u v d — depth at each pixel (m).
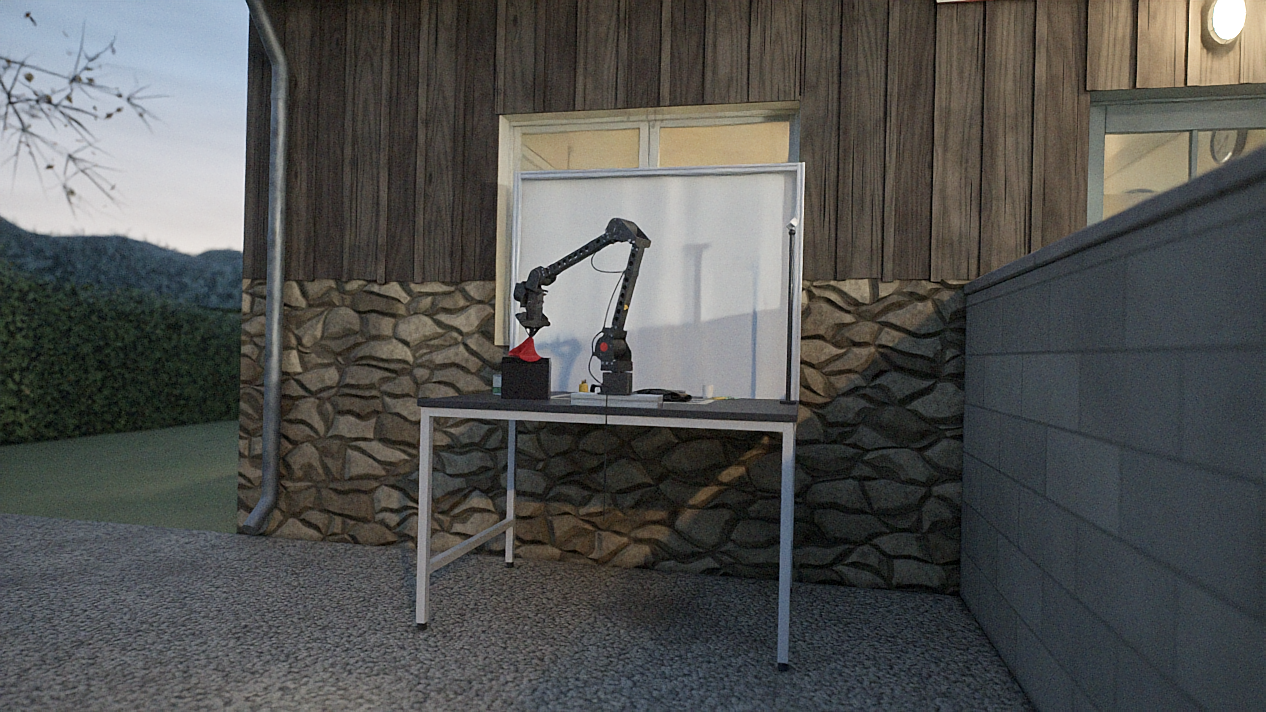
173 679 2.189
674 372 3.313
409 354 3.702
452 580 3.199
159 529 3.957
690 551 3.396
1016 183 3.109
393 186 3.718
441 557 2.739
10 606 2.757
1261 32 2.922
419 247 3.674
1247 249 1.157
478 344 3.624
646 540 3.440
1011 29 3.116
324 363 3.803
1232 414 1.187
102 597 2.879
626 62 3.456
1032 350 2.229
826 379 3.273
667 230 3.308
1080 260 1.858
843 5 3.251
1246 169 1.144
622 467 3.467
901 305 3.209
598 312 3.378
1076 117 3.061
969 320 3.085
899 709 2.111
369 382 3.748
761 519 3.329
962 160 3.153
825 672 2.349
